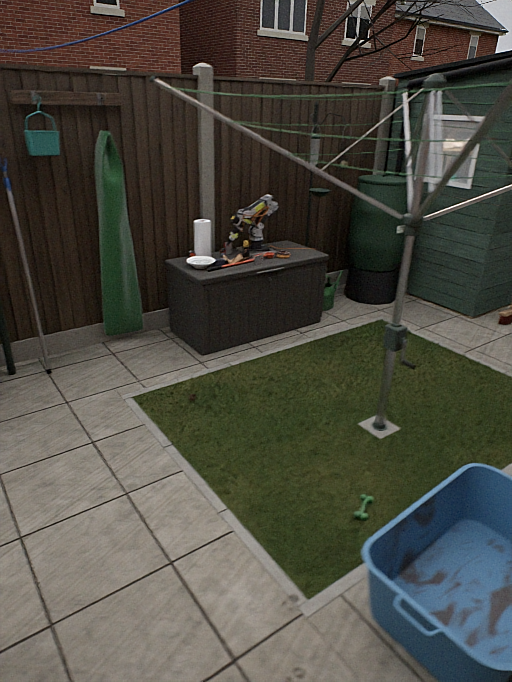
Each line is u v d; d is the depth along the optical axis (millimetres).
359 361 3496
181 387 3132
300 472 2439
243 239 4091
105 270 3373
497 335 3969
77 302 3469
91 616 1738
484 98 3744
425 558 1988
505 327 4119
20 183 2993
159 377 3240
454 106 3950
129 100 3179
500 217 3919
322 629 1716
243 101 3631
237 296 3503
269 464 2488
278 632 1702
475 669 1410
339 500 2274
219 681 1555
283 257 3720
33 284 3252
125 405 2934
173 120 3383
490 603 1815
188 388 3123
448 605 1803
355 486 2360
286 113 3888
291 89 3841
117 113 3166
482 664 1380
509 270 4325
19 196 3014
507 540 2081
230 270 3443
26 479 2351
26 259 3167
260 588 1854
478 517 2166
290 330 3945
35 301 3112
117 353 3530
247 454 2552
